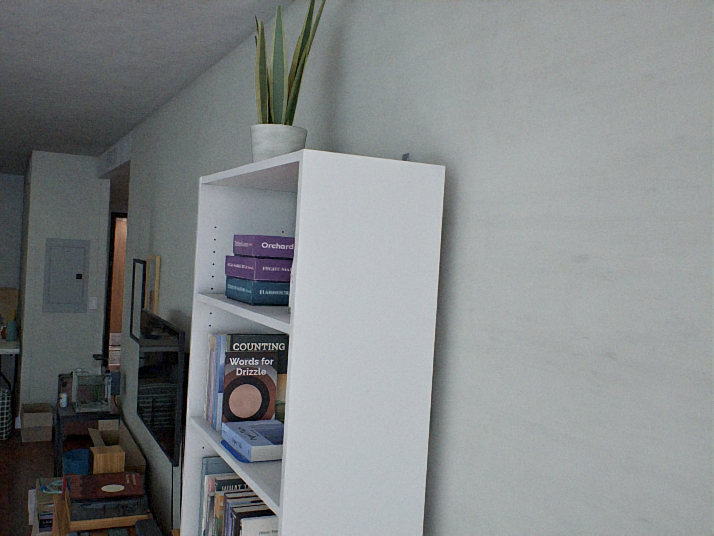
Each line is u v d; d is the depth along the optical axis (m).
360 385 1.296
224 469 1.912
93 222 7.039
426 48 1.501
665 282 0.932
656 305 0.944
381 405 1.315
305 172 1.234
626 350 0.986
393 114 1.619
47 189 6.853
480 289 1.294
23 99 4.181
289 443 1.243
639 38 0.989
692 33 0.912
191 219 3.353
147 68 3.234
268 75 1.816
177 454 2.800
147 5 2.357
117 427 4.777
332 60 1.944
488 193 1.285
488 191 1.285
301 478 1.255
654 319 0.945
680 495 0.898
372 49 1.729
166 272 3.819
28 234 6.802
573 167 1.094
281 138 1.727
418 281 1.337
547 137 1.150
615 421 0.997
